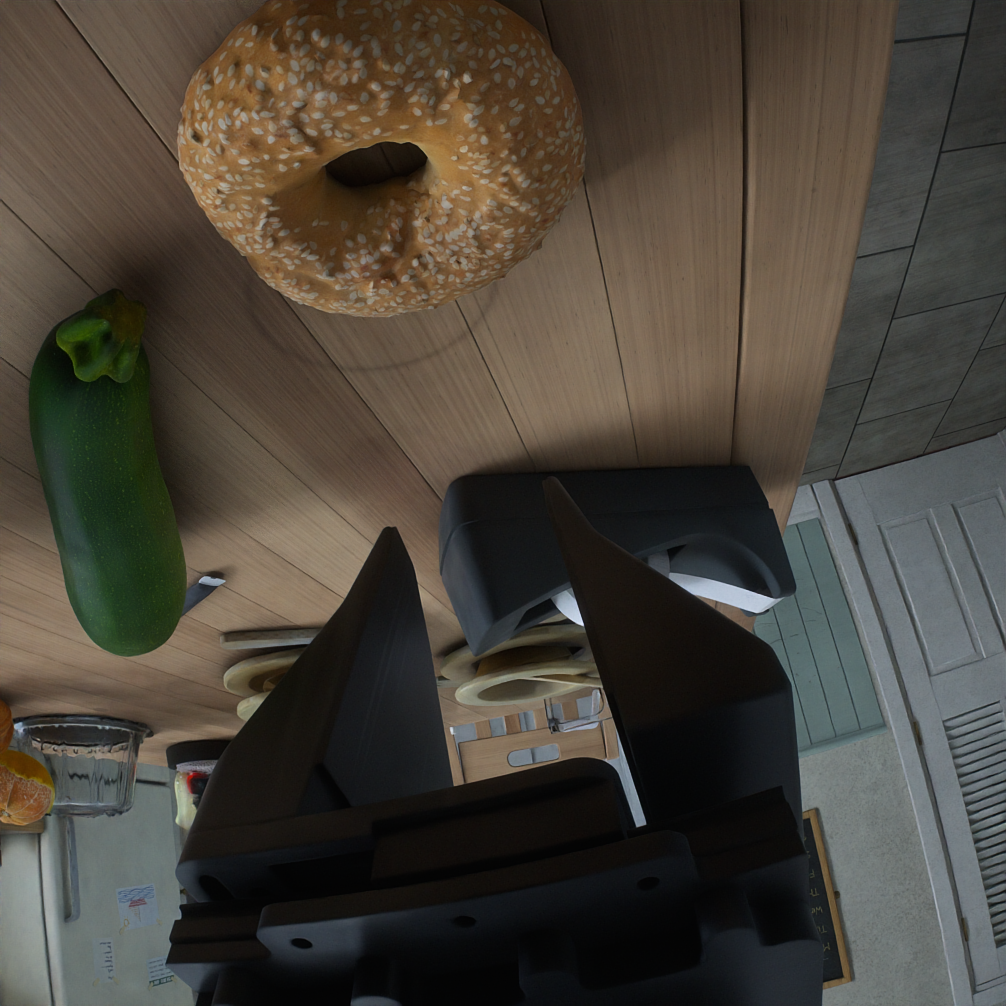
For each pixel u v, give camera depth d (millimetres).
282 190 137
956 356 2003
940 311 1772
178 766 748
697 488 326
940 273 1618
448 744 1640
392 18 107
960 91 1094
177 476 266
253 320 200
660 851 66
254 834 85
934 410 2319
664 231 195
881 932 2046
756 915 70
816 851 2218
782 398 291
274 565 355
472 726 2893
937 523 2535
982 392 2250
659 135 164
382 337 218
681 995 71
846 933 2080
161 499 231
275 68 109
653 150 168
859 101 156
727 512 323
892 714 2312
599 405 274
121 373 165
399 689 130
